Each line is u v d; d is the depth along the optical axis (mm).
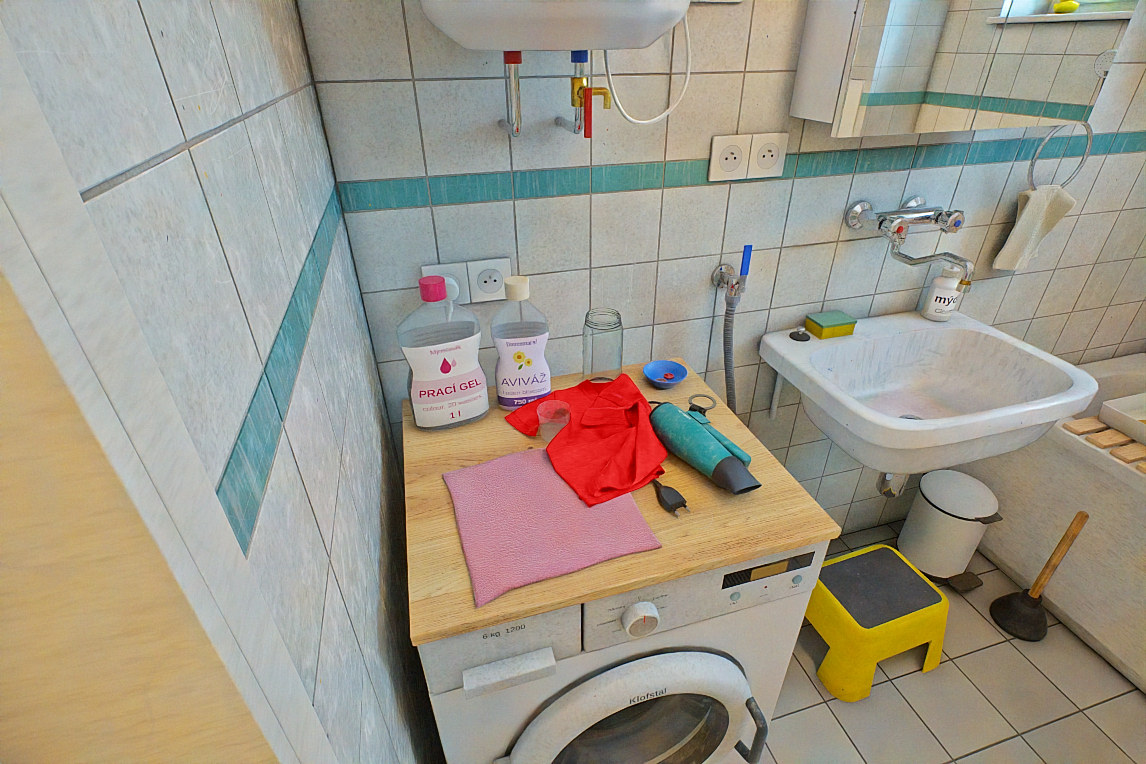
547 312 1168
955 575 1699
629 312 1224
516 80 812
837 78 966
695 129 1064
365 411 869
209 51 387
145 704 240
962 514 1584
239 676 254
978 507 1583
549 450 915
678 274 1211
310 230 652
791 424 1551
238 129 428
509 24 619
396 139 930
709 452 862
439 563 748
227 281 353
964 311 1522
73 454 179
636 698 803
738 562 766
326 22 828
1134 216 1525
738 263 1240
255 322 396
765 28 1008
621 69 974
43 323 162
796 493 858
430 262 1047
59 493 184
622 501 839
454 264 1053
